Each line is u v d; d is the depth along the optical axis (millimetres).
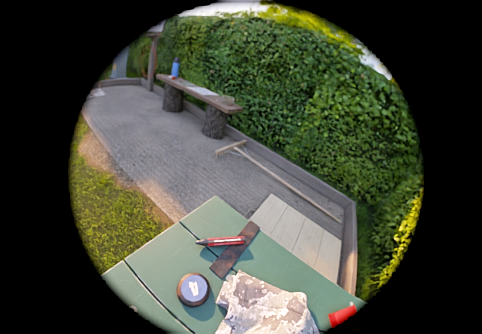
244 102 2134
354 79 1416
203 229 330
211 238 307
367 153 1661
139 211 867
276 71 1766
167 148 1418
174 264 257
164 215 908
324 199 1630
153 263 245
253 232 363
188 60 2296
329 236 1180
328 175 2078
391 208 1195
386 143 1479
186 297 215
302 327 183
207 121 1770
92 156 1032
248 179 1460
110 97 1878
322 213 1429
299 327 182
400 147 1392
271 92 1870
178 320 206
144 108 1916
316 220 1324
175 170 1231
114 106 1715
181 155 1407
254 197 1293
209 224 344
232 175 1426
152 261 247
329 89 1537
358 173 1689
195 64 2243
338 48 1342
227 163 1552
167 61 2495
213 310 222
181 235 303
